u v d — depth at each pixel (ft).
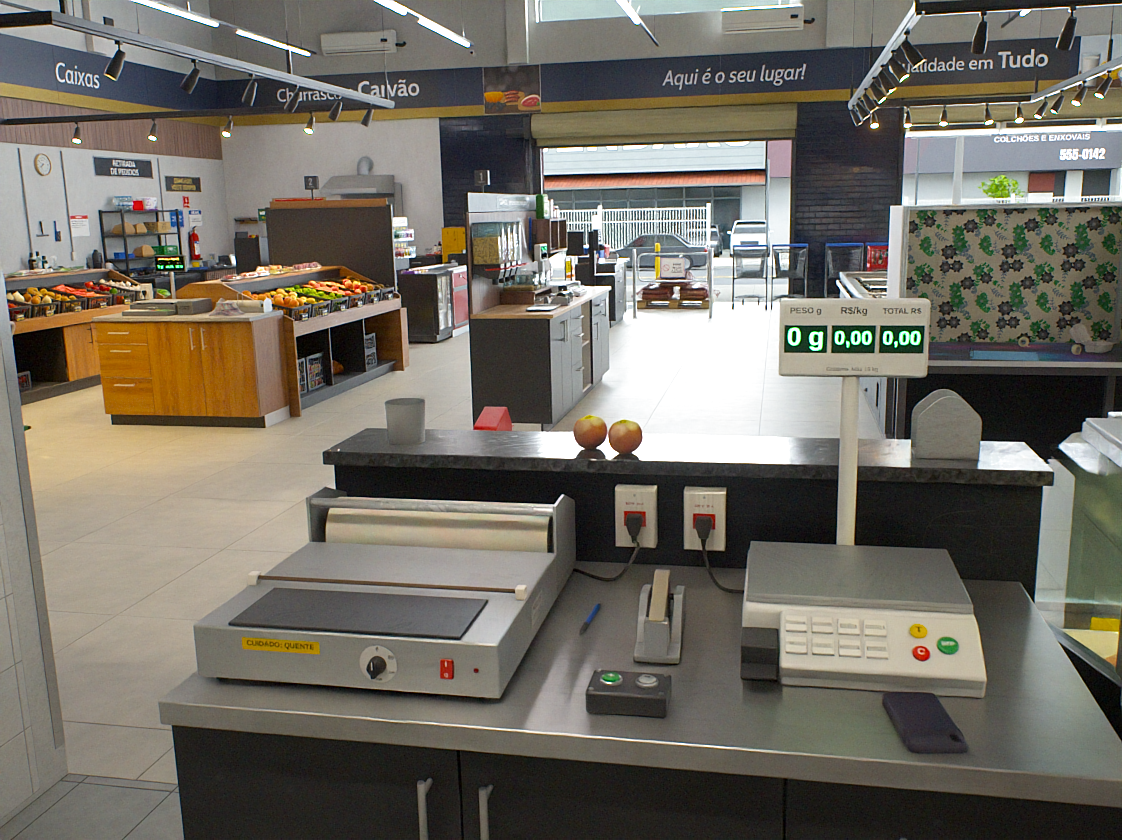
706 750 4.657
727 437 7.416
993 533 6.546
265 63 60.322
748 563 6.136
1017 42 52.089
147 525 18.293
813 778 4.581
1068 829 4.480
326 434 25.537
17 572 9.415
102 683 12.099
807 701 5.046
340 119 59.923
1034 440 20.892
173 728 5.319
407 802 5.127
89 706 11.534
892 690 5.104
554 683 5.298
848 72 53.957
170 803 9.586
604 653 5.642
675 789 4.818
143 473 22.037
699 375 33.183
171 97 56.496
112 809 9.510
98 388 33.284
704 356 37.357
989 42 52.343
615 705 4.936
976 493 6.516
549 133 56.734
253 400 26.116
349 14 58.749
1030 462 6.521
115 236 50.987
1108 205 19.226
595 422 7.064
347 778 5.168
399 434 7.391
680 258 49.841
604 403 28.779
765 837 4.776
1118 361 17.517
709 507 6.735
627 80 56.271
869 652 5.130
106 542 17.382
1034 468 6.373
